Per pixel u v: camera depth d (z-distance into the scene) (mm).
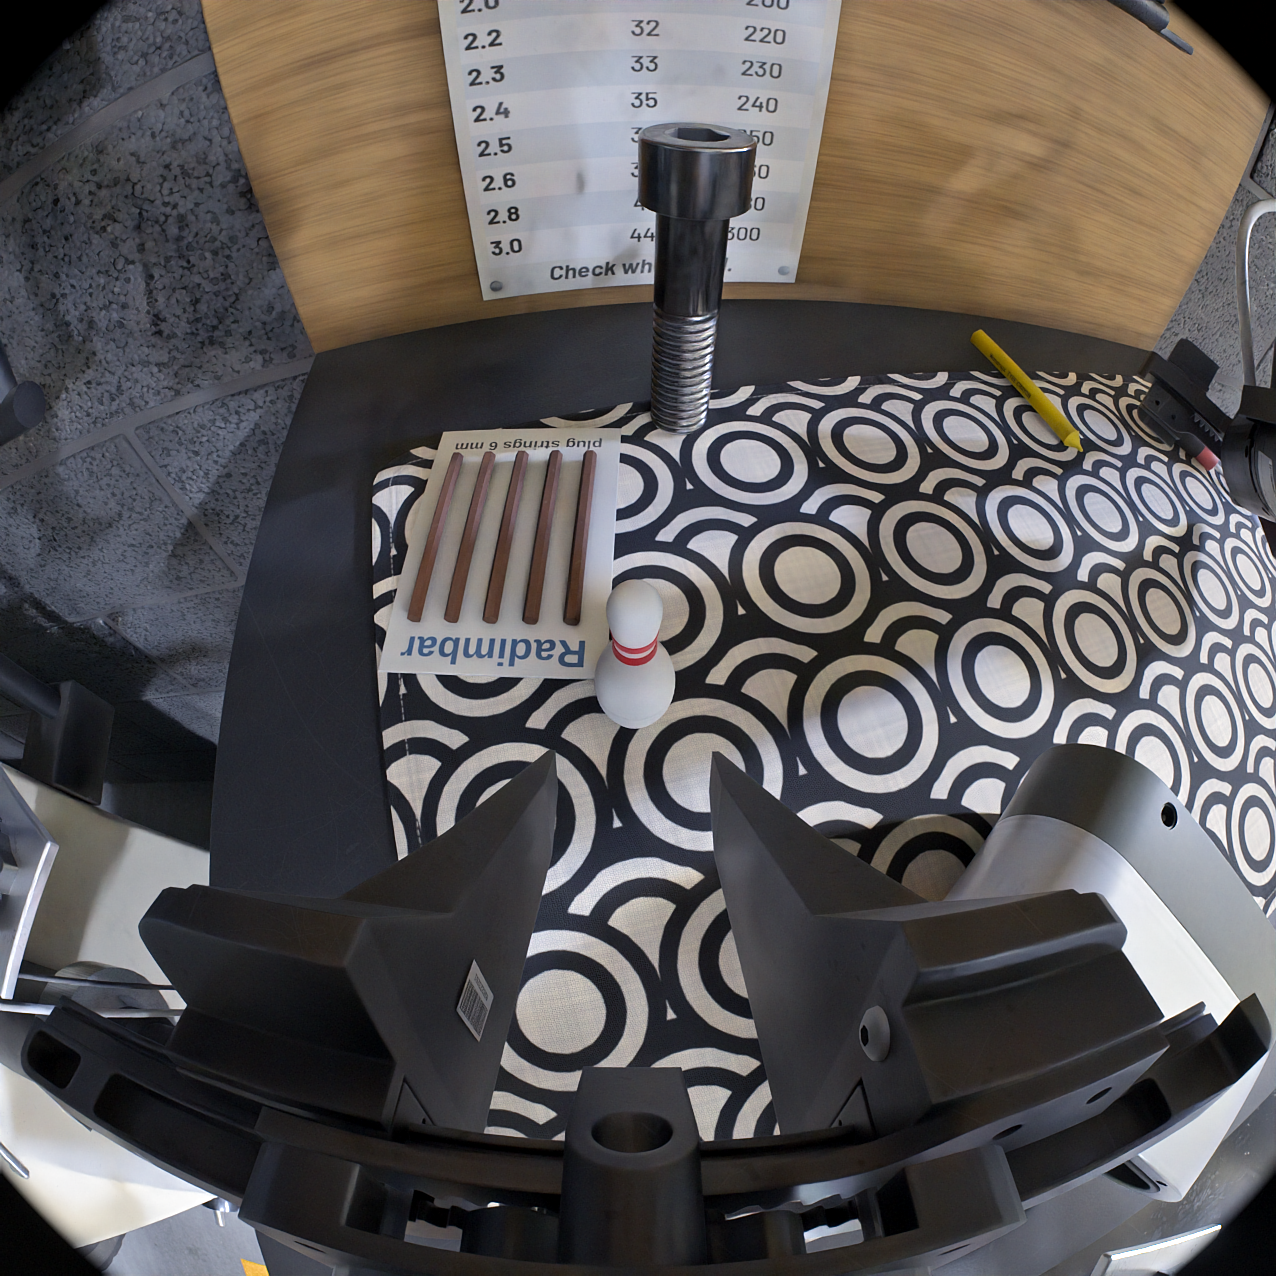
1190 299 327
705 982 164
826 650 217
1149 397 224
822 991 64
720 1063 151
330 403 291
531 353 305
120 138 155
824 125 231
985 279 321
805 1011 68
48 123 116
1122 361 346
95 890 418
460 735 201
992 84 192
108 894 437
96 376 284
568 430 267
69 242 191
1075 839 127
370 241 261
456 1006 67
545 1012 159
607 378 294
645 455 262
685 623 222
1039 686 210
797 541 240
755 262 310
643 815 189
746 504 249
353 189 231
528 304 322
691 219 167
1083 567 239
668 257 189
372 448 272
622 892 177
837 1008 59
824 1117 58
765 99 216
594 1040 155
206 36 129
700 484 254
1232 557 249
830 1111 56
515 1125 140
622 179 255
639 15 171
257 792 192
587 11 167
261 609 228
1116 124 191
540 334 314
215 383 331
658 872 180
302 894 175
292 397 363
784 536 241
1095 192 243
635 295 327
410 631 218
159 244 227
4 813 166
